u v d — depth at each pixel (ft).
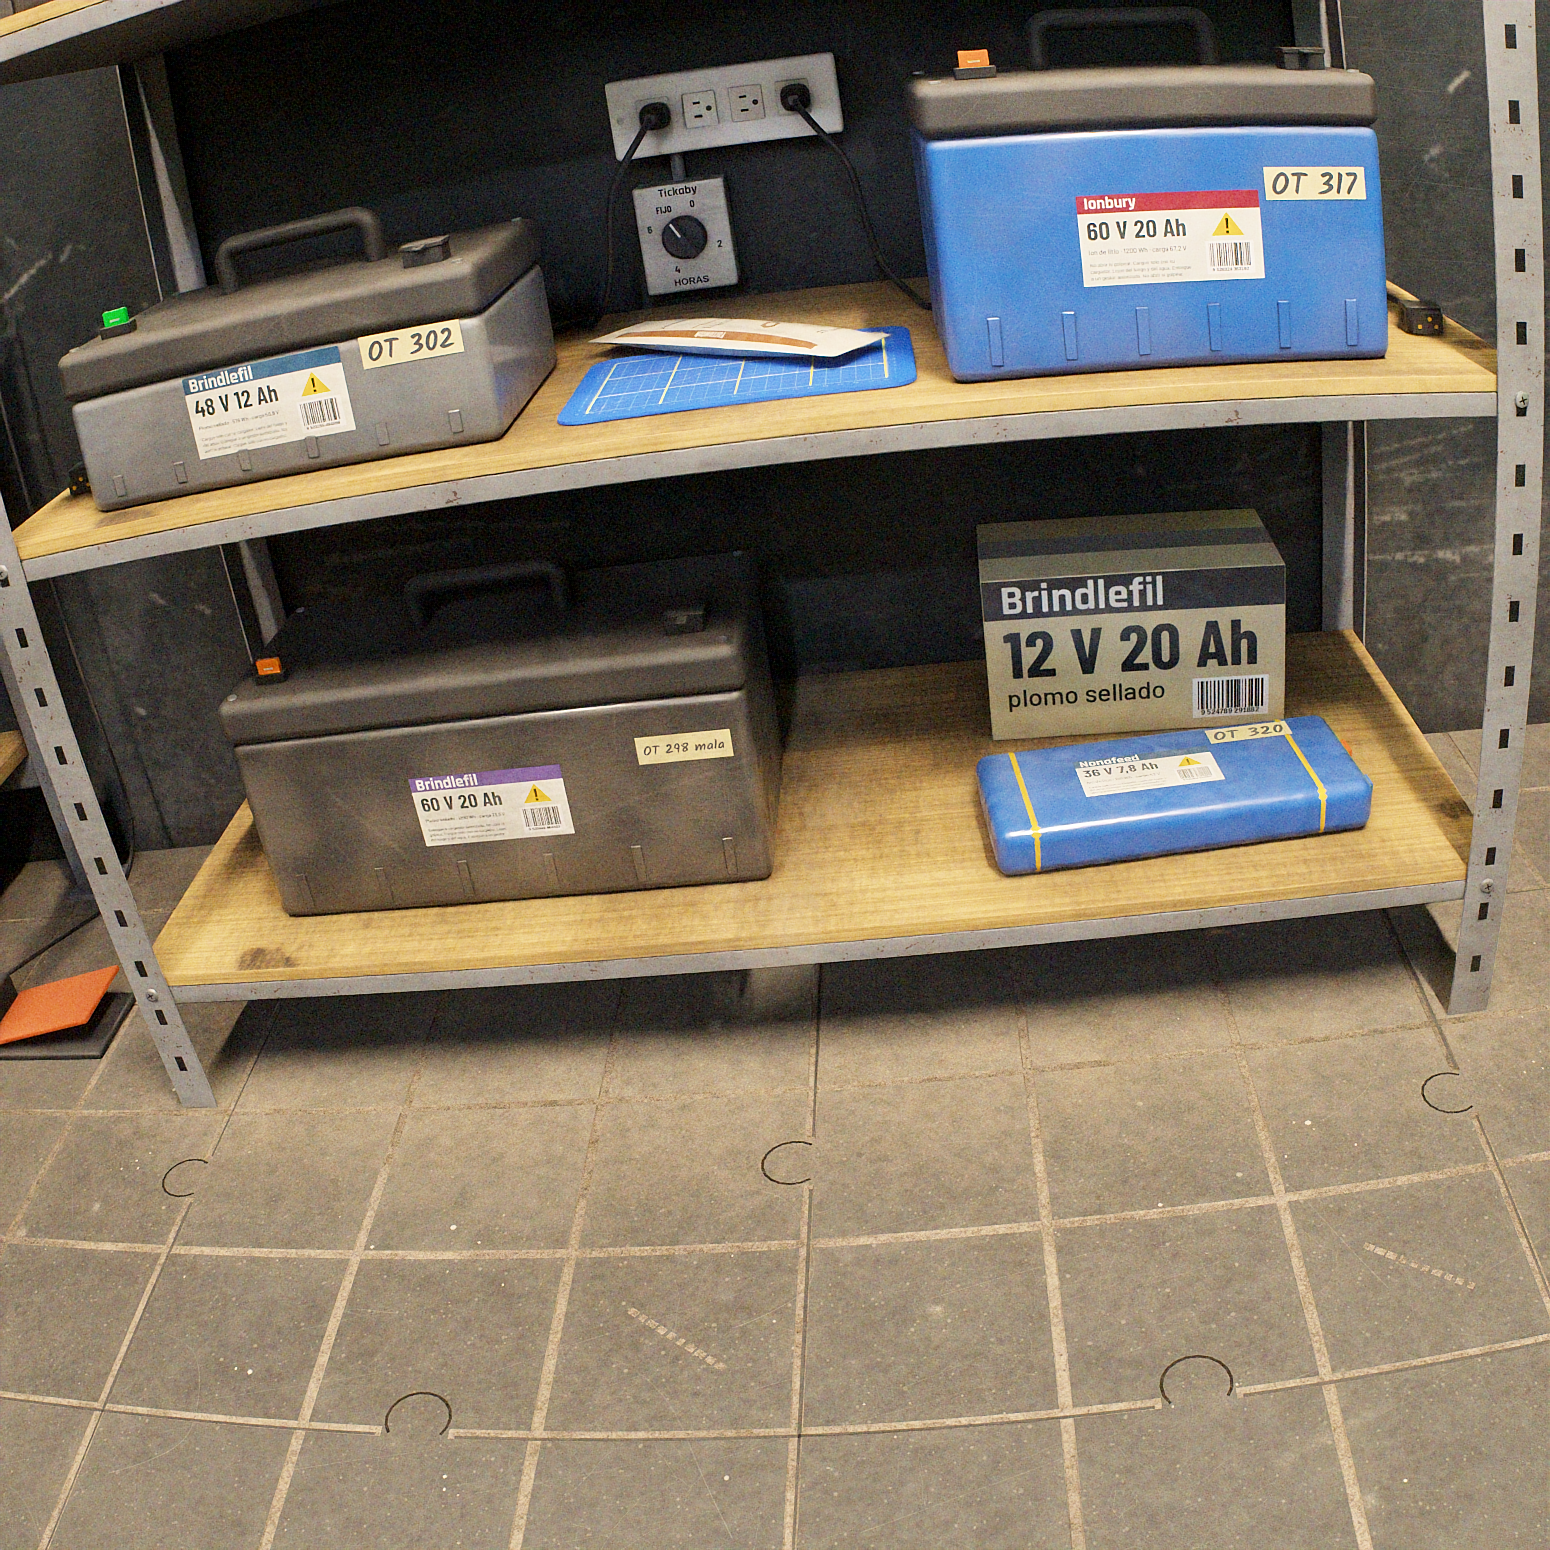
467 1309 3.302
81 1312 3.366
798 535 4.725
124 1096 4.143
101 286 4.381
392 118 4.105
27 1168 3.884
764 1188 3.544
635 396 3.325
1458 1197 3.116
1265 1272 3.056
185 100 4.067
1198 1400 2.792
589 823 3.794
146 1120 4.034
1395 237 4.089
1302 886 3.506
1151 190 2.844
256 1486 2.869
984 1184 3.449
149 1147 3.926
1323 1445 2.624
